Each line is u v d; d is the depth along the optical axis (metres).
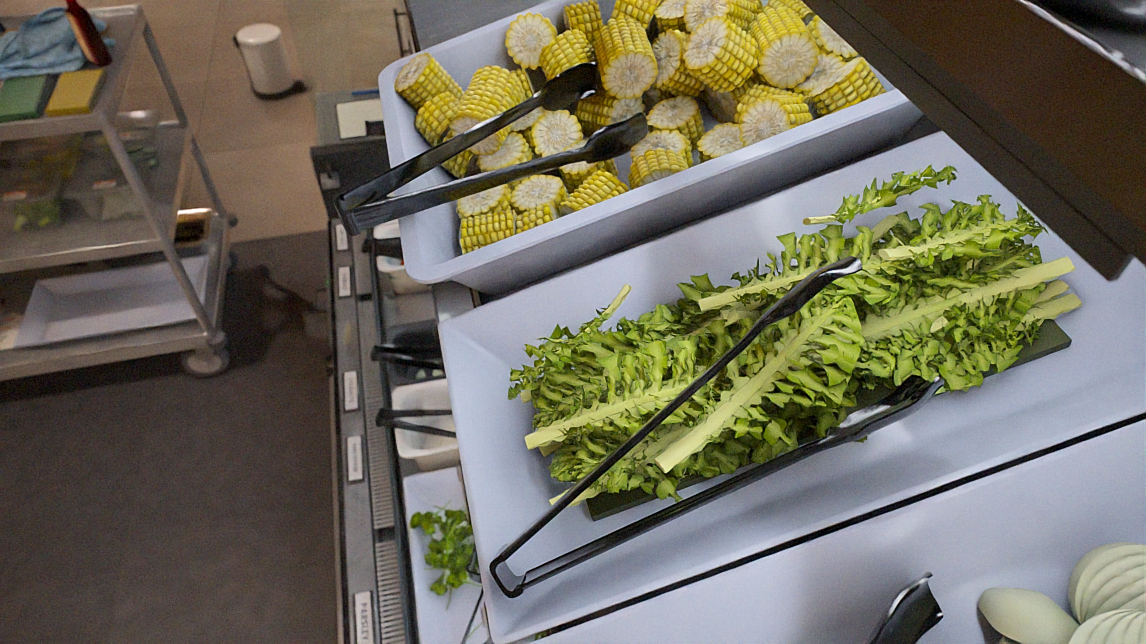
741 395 0.413
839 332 0.429
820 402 0.412
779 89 0.605
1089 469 0.373
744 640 0.381
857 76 0.552
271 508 1.893
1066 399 0.419
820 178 0.537
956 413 0.437
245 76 3.414
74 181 1.970
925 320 0.455
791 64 0.595
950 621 0.371
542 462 0.490
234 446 2.022
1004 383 0.441
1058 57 0.229
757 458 0.434
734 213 0.538
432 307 1.688
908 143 0.536
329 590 1.747
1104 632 0.330
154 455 2.000
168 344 2.020
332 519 1.874
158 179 1.980
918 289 0.467
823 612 0.379
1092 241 0.242
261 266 2.524
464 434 0.479
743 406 0.412
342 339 1.601
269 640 1.667
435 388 1.408
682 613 0.379
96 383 2.168
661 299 0.542
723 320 0.481
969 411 0.436
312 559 1.800
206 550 1.814
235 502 1.904
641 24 0.685
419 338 1.533
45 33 1.744
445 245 0.591
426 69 0.691
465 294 1.315
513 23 0.698
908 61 0.313
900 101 0.514
